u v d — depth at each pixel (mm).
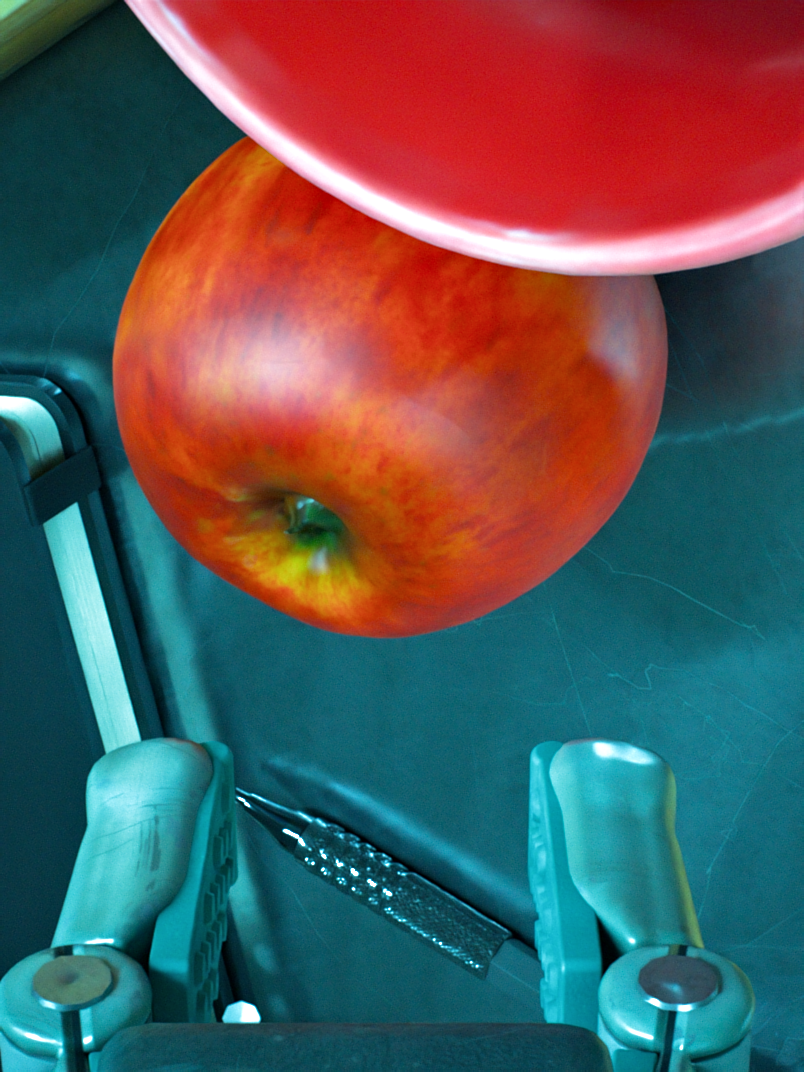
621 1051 215
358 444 312
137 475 338
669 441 365
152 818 242
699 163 242
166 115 390
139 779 246
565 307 318
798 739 375
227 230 323
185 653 440
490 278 314
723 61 260
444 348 311
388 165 251
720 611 373
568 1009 227
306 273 315
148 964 231
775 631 369
